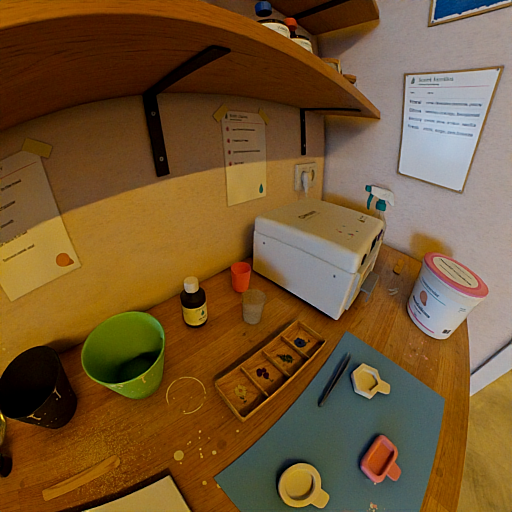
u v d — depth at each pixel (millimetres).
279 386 265
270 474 173
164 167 343
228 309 422
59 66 107
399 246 459
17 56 69
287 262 388
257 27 102
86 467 208
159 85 225
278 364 283
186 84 246
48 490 172
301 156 525
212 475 190
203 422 251
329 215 377
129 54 125
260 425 230
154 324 308
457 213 239
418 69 172
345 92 209
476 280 142
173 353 358
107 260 371
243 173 441
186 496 172
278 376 278
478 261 209
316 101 321
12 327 317
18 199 247
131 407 284
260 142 425
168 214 395
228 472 188
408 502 74
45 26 55
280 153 475
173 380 314
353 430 176
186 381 309
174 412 270
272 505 141
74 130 248
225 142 382
